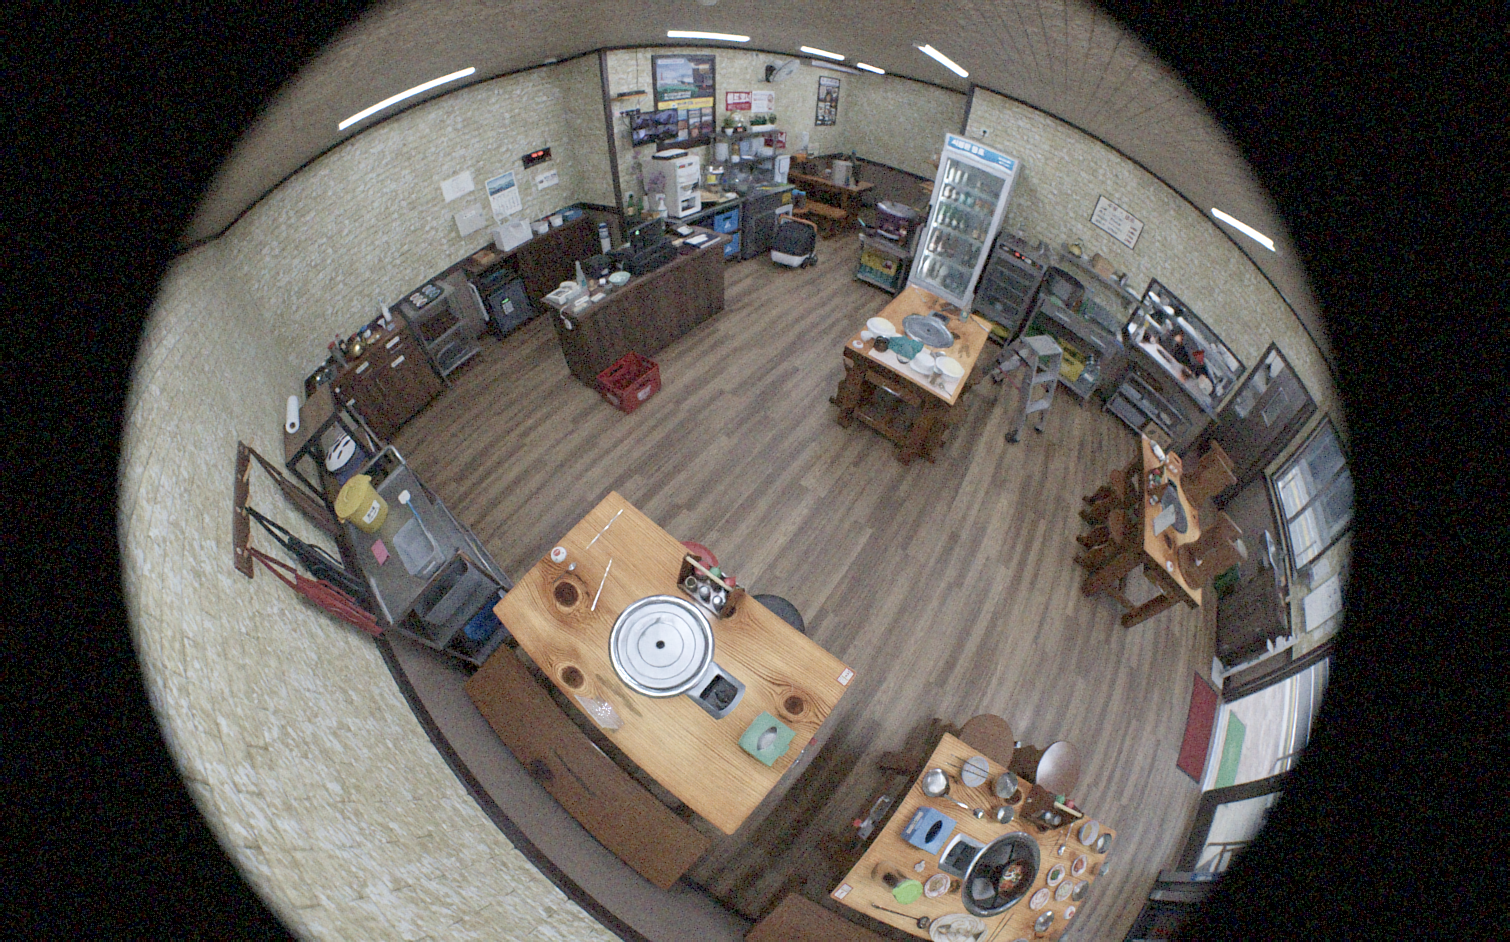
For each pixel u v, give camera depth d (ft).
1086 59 1.056
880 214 10.931
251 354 3.532
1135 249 6.575
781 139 11.400
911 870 3.026
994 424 9.657
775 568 7.528
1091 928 2.691
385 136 4.541
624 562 5.017
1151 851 3.316
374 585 4.037
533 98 6.957
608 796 4.240
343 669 2.586
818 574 7.470
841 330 11.442
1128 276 7.231
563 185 10.128
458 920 1.261
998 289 10.715
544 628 4.525
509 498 8.230
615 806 4.173
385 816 1.626
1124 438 9.826
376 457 4.726
